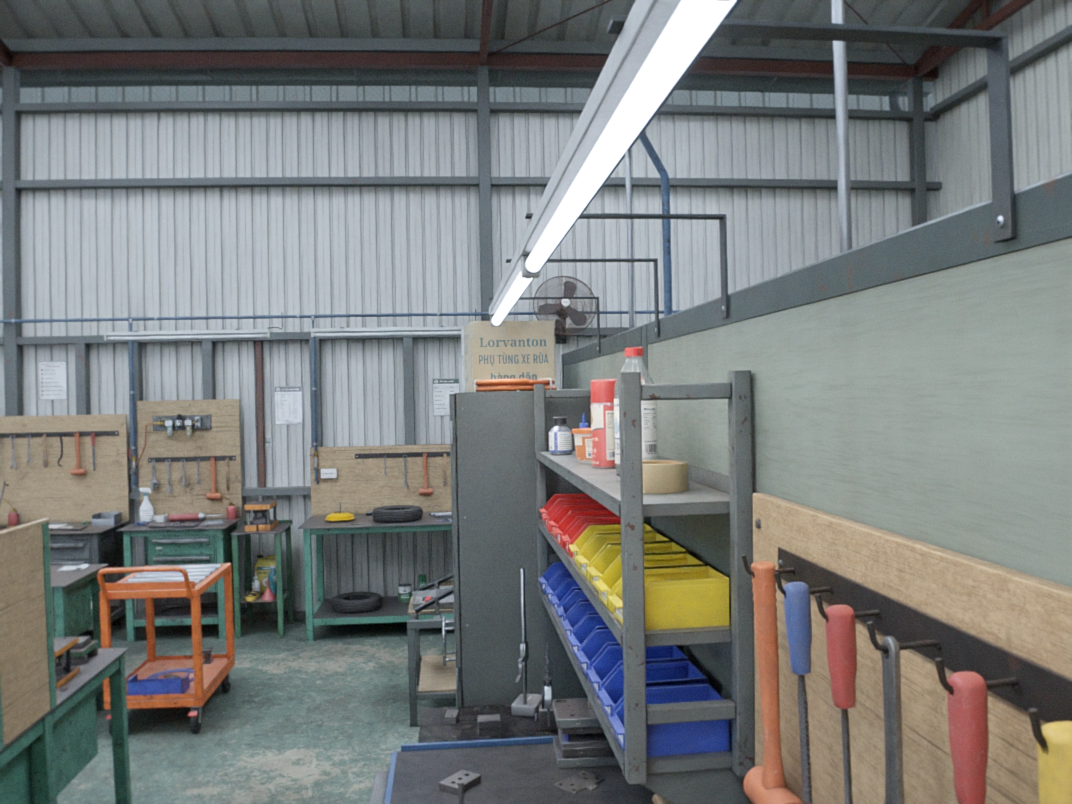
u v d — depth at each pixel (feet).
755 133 25.216
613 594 4.899
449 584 23.100
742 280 25.202
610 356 8.399
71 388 23.350
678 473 4.975
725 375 4.937
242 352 23.806
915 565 2.767
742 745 4.457
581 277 24.724
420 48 23.904
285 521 23.517
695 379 5.538
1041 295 2.265
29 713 8.283
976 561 2.482
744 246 25.204
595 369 9.262
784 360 4.063
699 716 4.442
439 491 23.967
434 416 24.342
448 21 23.202
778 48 24.929
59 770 9.865
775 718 3.692
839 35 2.339
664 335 6.275
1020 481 2.369
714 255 25.112
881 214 25.617
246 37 23.429
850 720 3.238
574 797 5.710
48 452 22.901
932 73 25.412
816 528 3.530
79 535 21.241
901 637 2.833
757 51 24.866
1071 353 2.156
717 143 25.139
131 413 23.192
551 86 25.835
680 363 5.887
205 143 23.713
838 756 3.342
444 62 23.973
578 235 24.707
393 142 24.183
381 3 22.312
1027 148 21.612
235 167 23.753
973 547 2.595
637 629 4.398
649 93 2.205
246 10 22.444
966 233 2.585
